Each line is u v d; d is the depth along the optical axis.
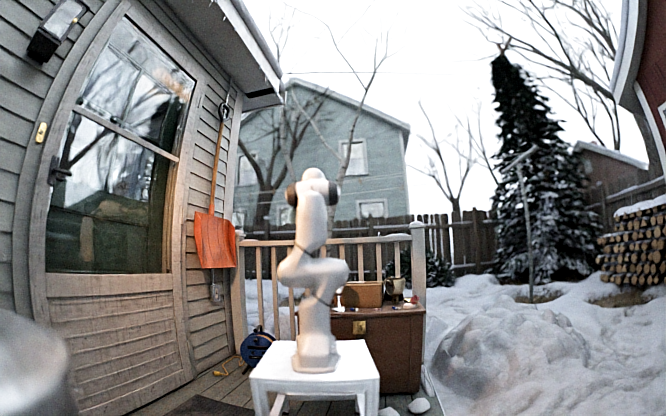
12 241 0.321
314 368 0.736
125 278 0.874
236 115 2.081
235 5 1.275
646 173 1.608
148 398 0.788
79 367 0.487
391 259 5.466
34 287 0.386
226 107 1.810
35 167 0.428
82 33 0.469
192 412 0.834
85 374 0.504
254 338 1.476
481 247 5.123
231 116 2.000
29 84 0.307
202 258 1.411
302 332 0.842
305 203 0.910
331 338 0.855
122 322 0.806
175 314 1.176
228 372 1.394
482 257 5.103
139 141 0.990
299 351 0.775
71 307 0.550
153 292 1.052
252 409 0.974
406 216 5.552
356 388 0.669
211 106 1.699
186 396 0.977
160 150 1.153
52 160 0.493
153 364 0.920
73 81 0.514
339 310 1.263
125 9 0.636
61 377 0.134
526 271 4.815
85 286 0.640
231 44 1.524
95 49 0.570
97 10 0.495
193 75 1.356
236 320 1.788
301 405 1.065
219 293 1.729
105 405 0.522
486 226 5.192
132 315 0.878
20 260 0.350
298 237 0.904
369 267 5.530
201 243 1.425
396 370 1.137
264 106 2.483
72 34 0.424
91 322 0.633
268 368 0.744
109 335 0.710
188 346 1.212
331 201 1.013
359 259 1.734
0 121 0.213
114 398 0.595
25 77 0.272
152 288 1.040
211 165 1.735
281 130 4.654
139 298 0.948
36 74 0.326
